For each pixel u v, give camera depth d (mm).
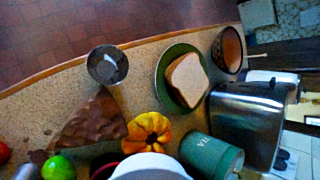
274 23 1874
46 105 142
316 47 881
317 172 276
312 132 384
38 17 647
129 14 1046
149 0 1141
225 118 287
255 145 236
